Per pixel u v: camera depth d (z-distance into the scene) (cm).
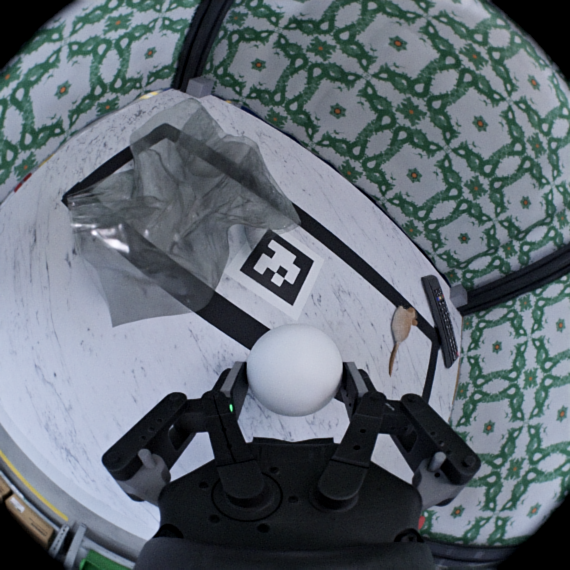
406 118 25.0
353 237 34.6
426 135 26.0
